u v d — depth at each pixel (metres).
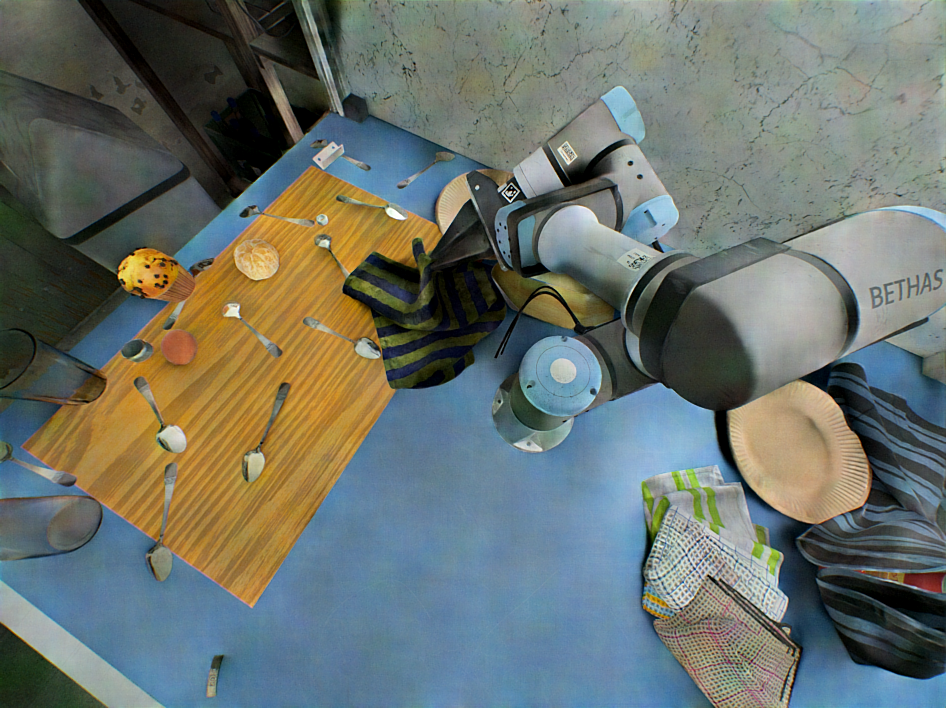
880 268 0.185
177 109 1.422
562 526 0.520
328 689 0.438
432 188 0.747
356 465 0.536
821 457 0.575
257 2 0.994
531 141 0.680
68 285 1.435
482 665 0.455
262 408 0.559
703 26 0.439
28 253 1.291
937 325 0.599
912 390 0.632
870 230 0.200
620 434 0.575
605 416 0.585
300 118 1.610
